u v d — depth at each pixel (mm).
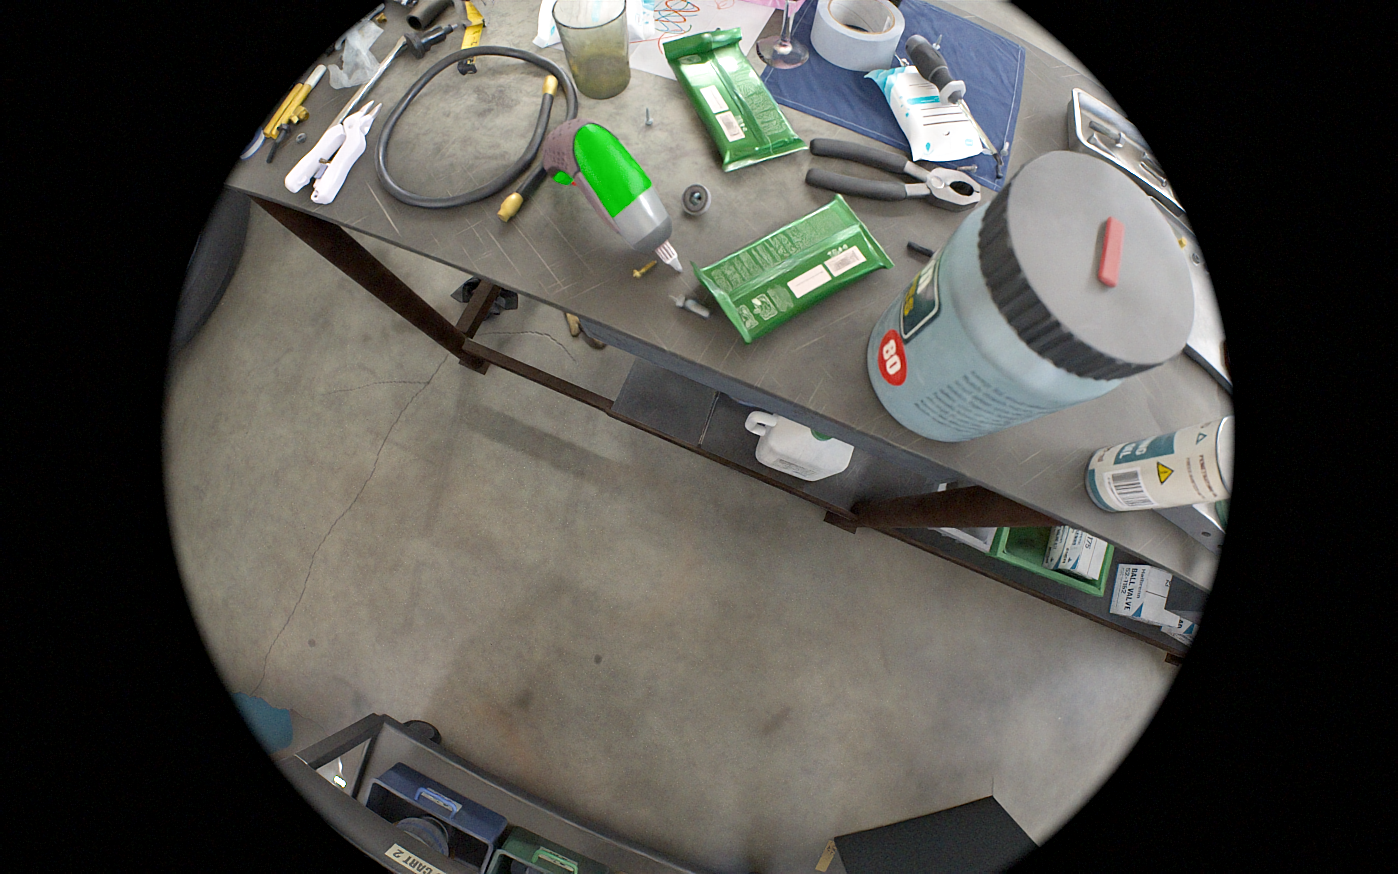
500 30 543
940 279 308
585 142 381
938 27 552
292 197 493
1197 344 462
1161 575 957
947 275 299
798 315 455
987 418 345
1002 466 436
